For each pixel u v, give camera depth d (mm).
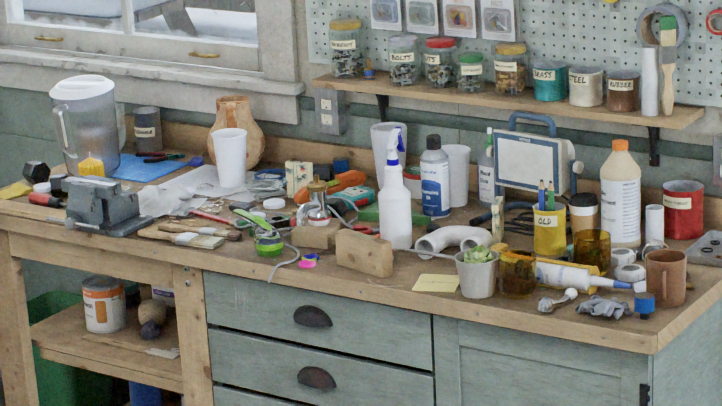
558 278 3474
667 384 3417
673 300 3373
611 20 3799
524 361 3494
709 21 3641
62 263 4161
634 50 3790
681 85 3751
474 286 3465
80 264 4126
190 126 4581
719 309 3607
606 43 3823
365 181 4264
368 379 3730
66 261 4151
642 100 3711
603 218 3696
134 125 4693
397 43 4024
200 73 4495
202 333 3967
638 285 3465
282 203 4096
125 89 4678
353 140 4321
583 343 3396
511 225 3895
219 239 3857
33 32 4885
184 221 4039
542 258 3517
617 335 3287
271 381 3890
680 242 3731
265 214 4023
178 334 4011
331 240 3817
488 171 3988
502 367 3529
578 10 3838
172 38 4611
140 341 4346
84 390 4831
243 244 3864
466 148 4048
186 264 3861
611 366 3375
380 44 4162
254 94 4432
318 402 3830
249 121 4343
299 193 4091
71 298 4978
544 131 3997
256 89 4381
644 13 3691
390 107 4225
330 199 3966
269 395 4145
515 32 3940
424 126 4189
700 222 3748
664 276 3327
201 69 4537
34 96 4907
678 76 3749
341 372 3767
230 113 4284
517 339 3481
